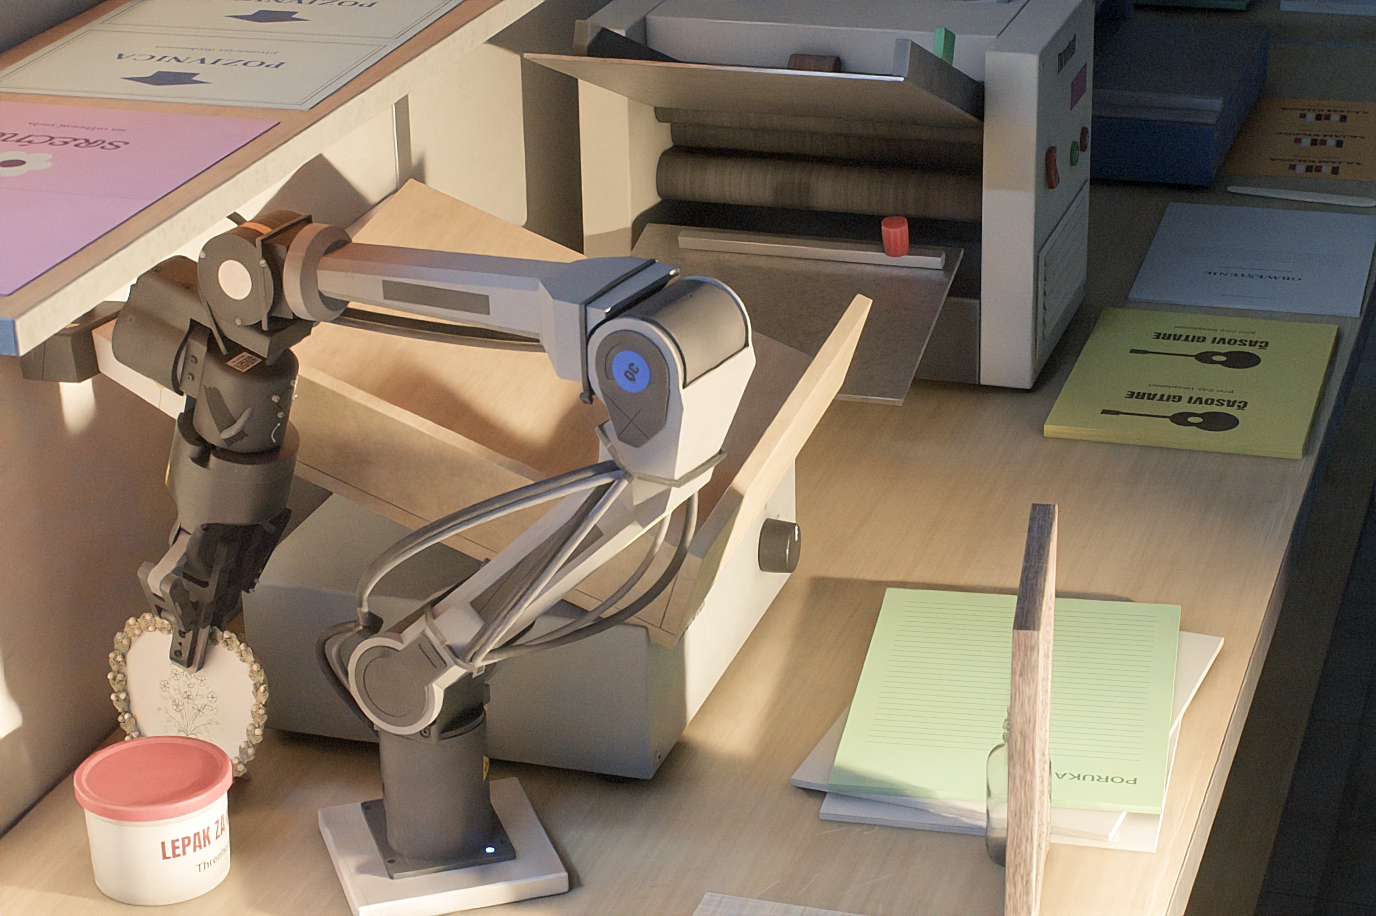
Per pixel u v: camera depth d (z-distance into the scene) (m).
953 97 2.406
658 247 2.582
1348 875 3.541
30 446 1.898
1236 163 3.182
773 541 2.116
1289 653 3.636
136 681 1.933
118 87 1.729
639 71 2.336
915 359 2.412
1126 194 3.093
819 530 2.319
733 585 2.068
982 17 2.570
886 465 2.437
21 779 1.927
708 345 1.627
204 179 1.561
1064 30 2.553
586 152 2.609
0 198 1.535
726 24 2.581
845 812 1.898
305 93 1.709
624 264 1.676
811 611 2.185
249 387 1.778
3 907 1.822
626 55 2.412
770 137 2.676
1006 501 2.364
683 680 1.975
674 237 2.592
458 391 2.021
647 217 2.663
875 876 1.835
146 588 1.829
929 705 2.009
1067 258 2.647
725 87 2.396
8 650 1.896
